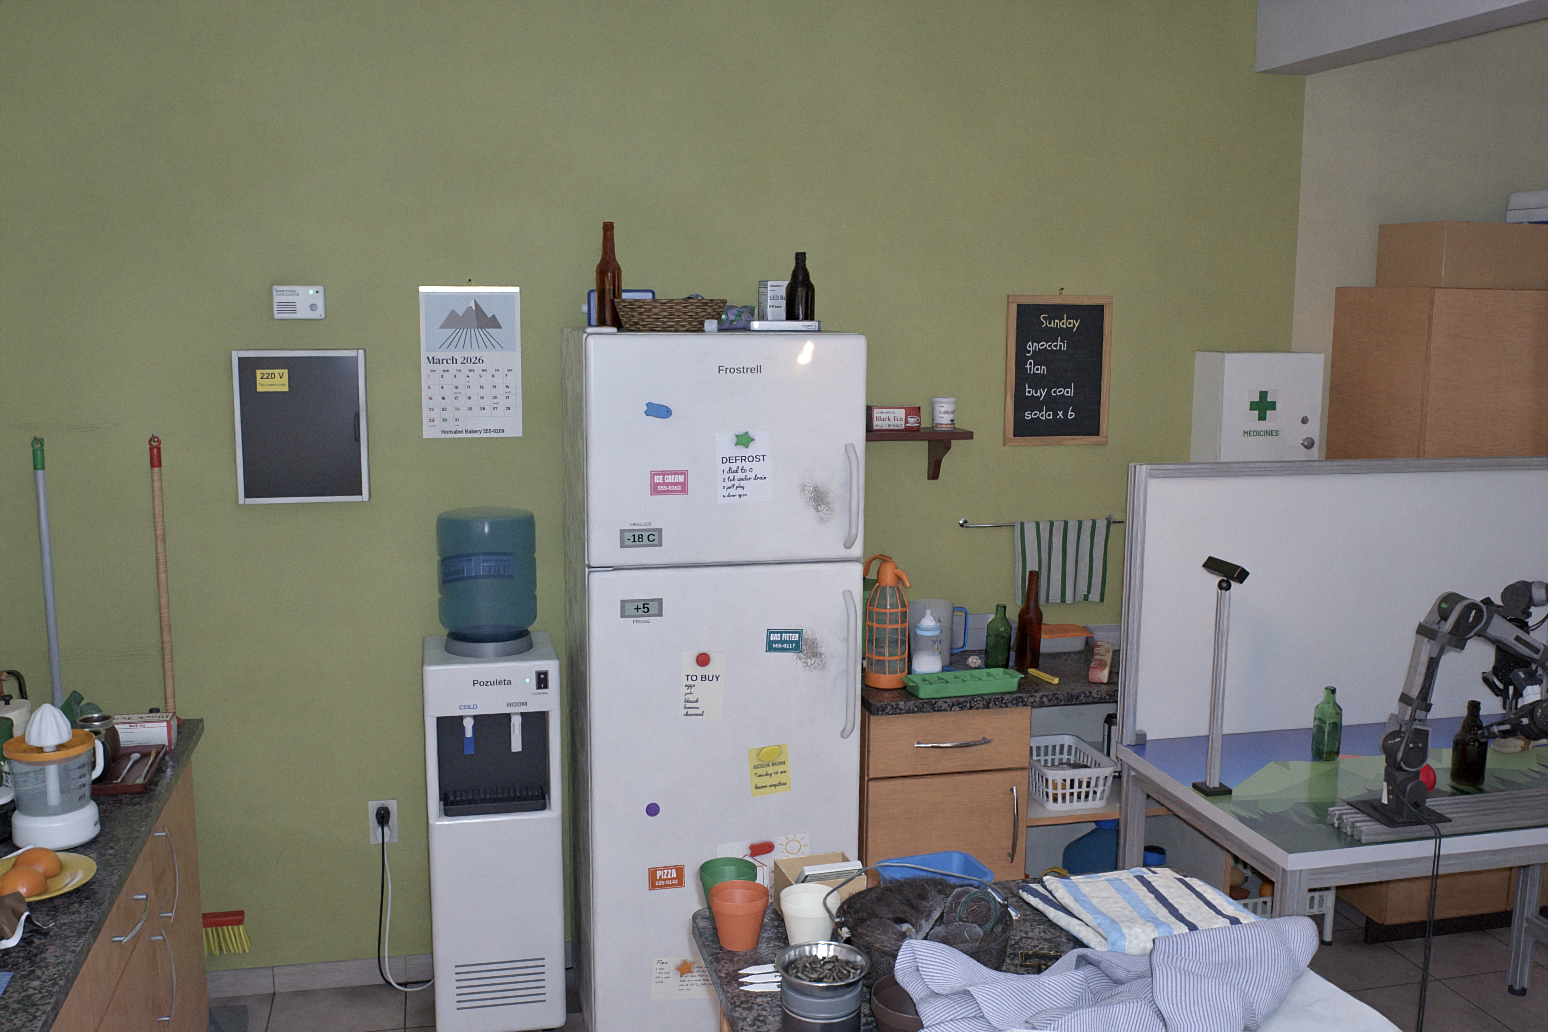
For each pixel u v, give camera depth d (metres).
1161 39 3.770
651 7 3.470
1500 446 3.705
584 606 3.107
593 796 3.075
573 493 3.282
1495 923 4.015
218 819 3.537
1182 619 3.291
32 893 2.099
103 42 3.213
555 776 3.338
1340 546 3.355
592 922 3.150
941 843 3.342
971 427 3.817
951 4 3.631
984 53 3.670
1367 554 3.375
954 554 3.862
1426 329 3.626
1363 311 3.875
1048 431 3.853
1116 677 3.437
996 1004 1.531
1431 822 2.656
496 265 3.483
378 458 3.491
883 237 3.685
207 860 3.546
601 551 2.993
